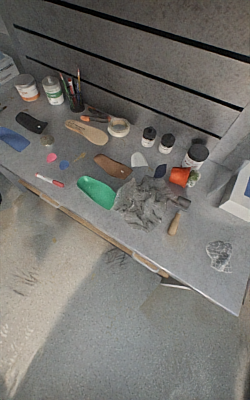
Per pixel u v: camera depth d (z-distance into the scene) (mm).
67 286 1335
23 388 1077
